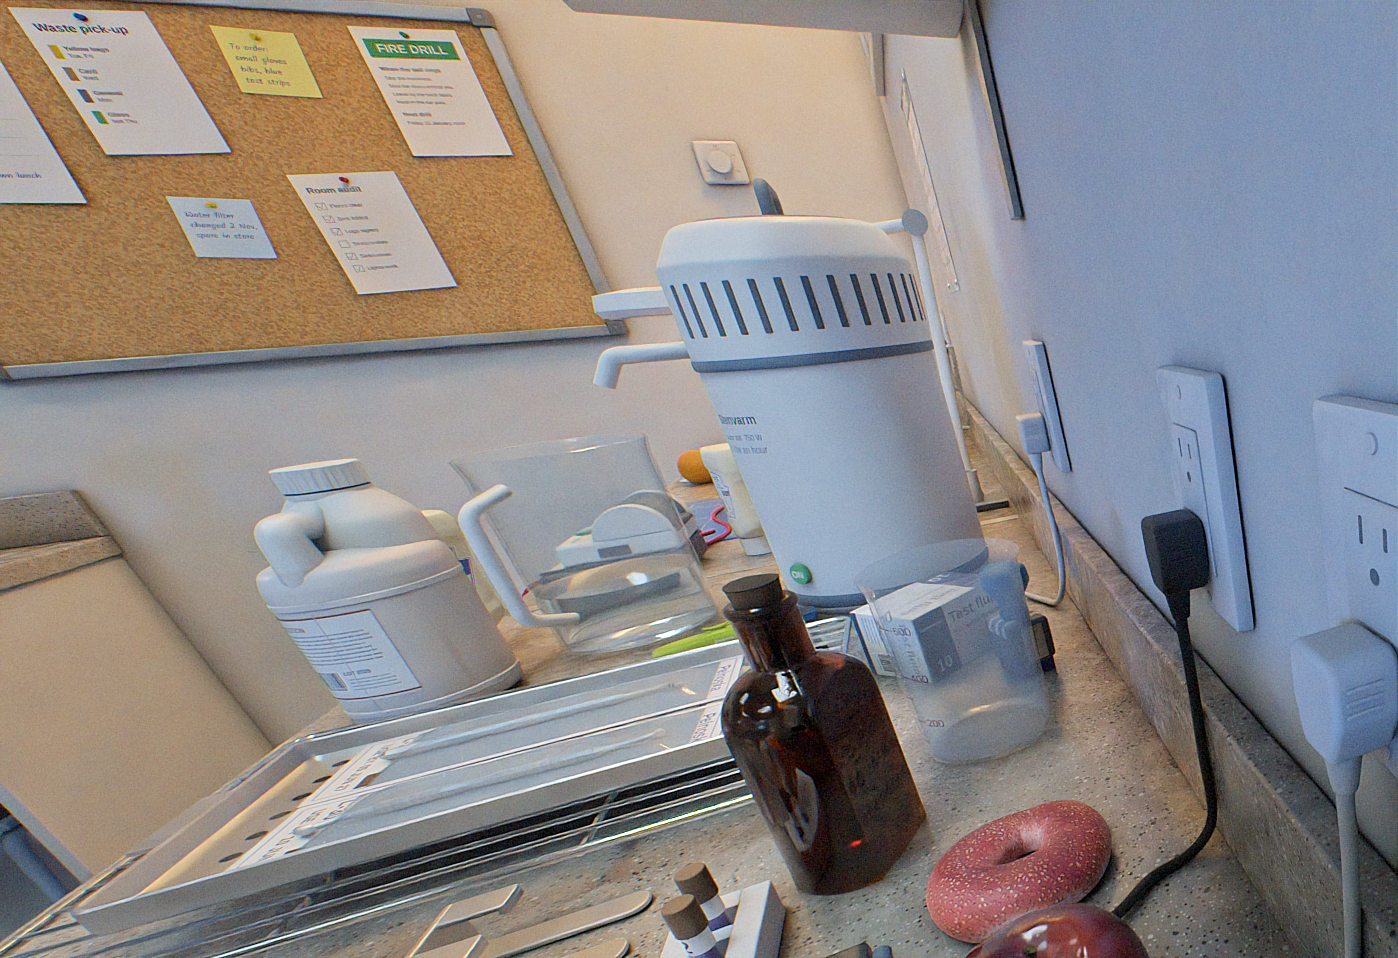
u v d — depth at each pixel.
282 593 0.560
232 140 1.358
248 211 1.391
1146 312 0.365
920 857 0.426
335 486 0.581
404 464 1.603
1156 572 0.341
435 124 1.464
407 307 1.524
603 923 0.392
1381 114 0.170
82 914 0.362
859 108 1.775
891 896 0.399
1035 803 0.464
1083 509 0.692
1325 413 0.211
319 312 1.471
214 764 1.513
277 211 1.407
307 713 1.655
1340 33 0.176
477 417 1.634
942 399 0.812
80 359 1.355
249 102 1.353
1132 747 0.515
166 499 1.463
